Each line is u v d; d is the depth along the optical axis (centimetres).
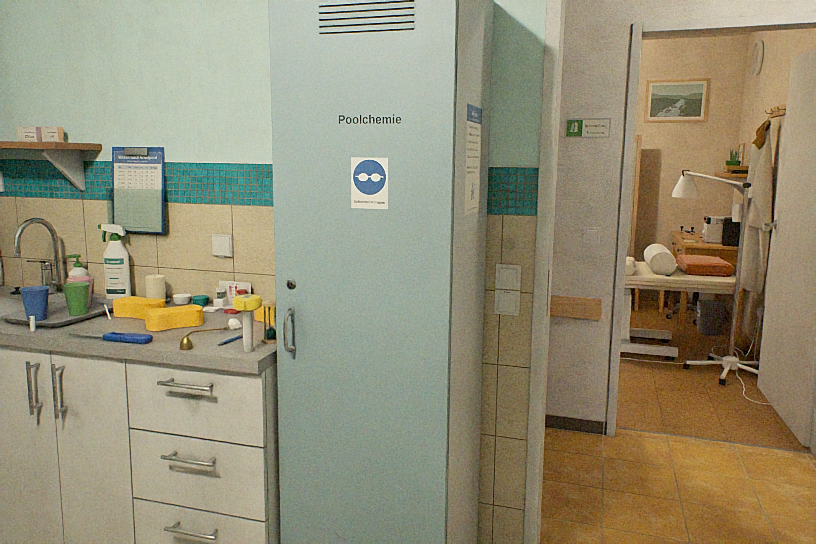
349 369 176.3
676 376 436.0
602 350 335.2
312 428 182.6
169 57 234.6
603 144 319.9
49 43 248.8
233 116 230.6
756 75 539.3
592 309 331.7
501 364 215.1
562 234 332.2
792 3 288.3
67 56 247.3
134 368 190.4
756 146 464.7
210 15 227.3
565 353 341.1
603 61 314.2
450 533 181.5
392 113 161.9
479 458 221.2
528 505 218.8
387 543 181.0
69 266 262.2
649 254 481.6
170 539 196.0
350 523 183.6
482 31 183.8
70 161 246.2
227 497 187.5
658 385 418.0
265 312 190.7
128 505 198.8
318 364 178.9
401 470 176.3
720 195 613.9
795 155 366.2
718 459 315.9
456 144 161.2
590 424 342.2
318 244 173.4
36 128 249.9
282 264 177.5
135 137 244.0
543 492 281.9
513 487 220.4
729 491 285.7
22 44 252.5
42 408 203.1
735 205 426.5
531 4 195.5
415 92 159.4
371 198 166.9
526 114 200.7
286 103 169.9
